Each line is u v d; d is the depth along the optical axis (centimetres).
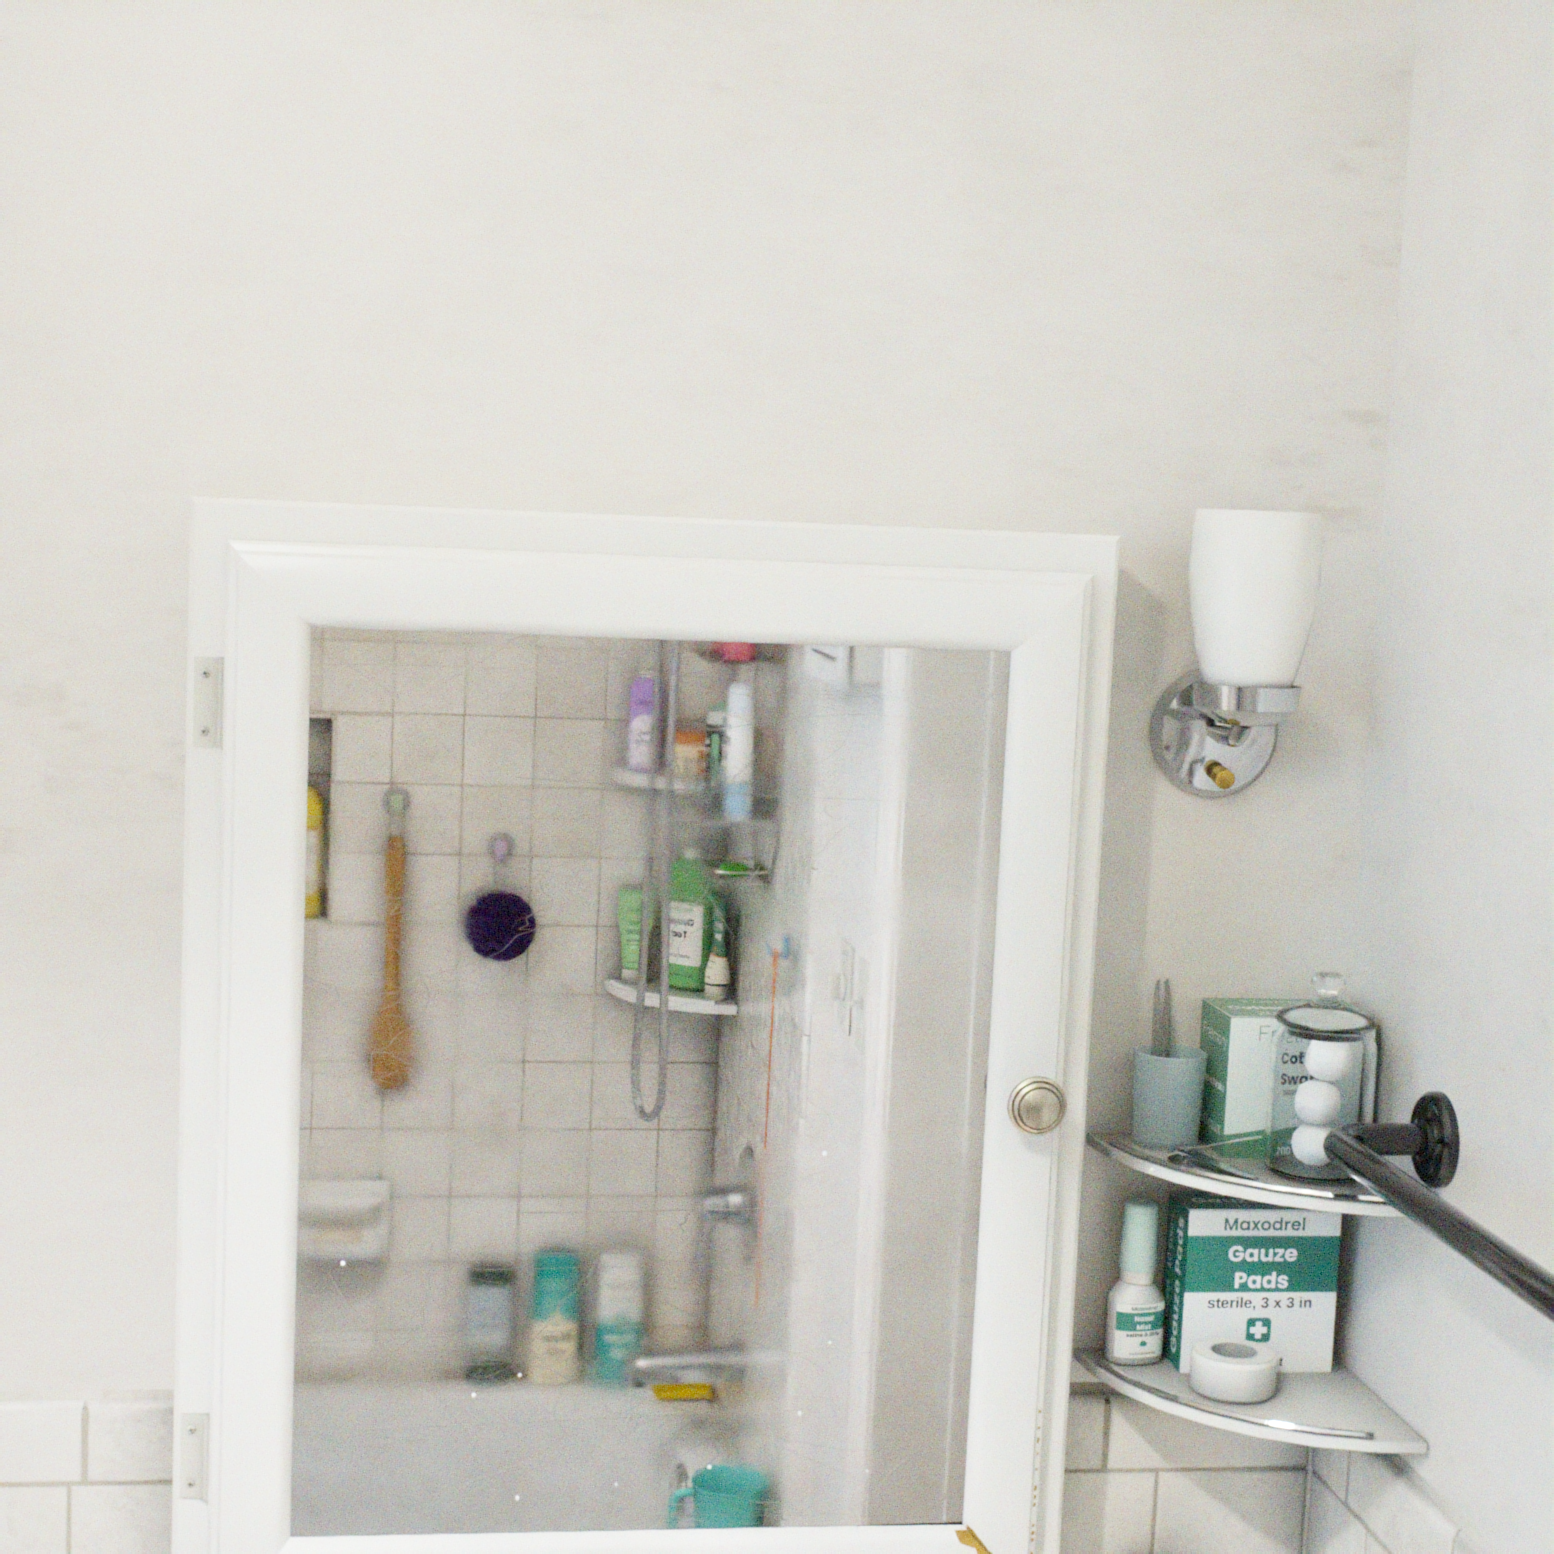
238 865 136.4
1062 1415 149.7
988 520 151.8
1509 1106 135.4
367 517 137.3
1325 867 157.3
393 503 146.7
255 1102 138.1
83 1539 150.2
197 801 137.8
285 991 137.6
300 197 144.0
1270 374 153.2
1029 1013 144.1
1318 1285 155.2
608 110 145.9
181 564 145.4
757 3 146.4
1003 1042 144.2
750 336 148.5
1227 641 146.2
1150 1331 155.3
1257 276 152.4
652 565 138.3
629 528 139.6
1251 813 156.2
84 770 145.9
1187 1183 147.6
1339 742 156.5
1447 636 145.1
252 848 136.4
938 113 148.6
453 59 144.3
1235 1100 151.6
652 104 146.2
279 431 145.3
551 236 146.2
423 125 144.5
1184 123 150.7
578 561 137.7
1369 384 154.2
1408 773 150.2
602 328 147.2
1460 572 143.6
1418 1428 146.1
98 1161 148.5
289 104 143.3
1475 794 140.8
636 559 138.2
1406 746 150.6
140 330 143.6
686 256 147.5
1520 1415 133.0
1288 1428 145.5
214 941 138.9
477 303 146.1
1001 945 143.8
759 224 147.8
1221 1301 154.4
